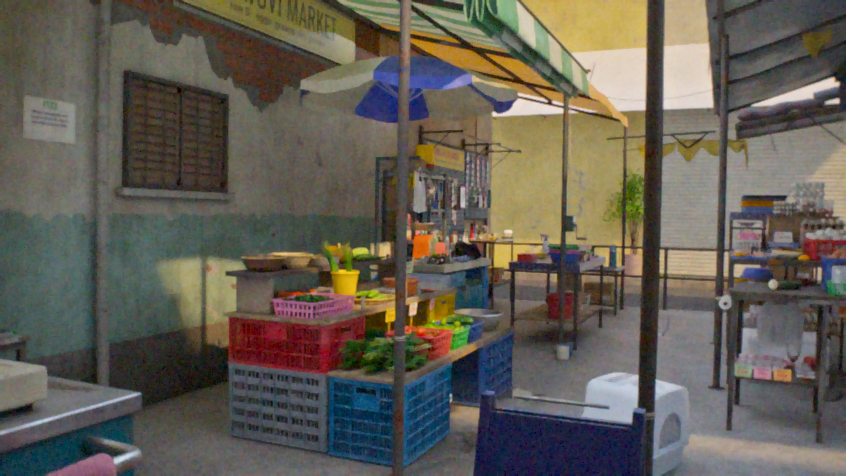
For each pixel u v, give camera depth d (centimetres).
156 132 403.8
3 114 317.0
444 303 486.7
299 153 544.5
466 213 882.1
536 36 389.8
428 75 437.6
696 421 390.6
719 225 464.5
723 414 404.9
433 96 570.3
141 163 394.8
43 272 339.4
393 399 298.1
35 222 334.5
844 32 535.2
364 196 643.9
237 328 349.8
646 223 182.0
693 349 612.0
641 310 183.8
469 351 387.4
